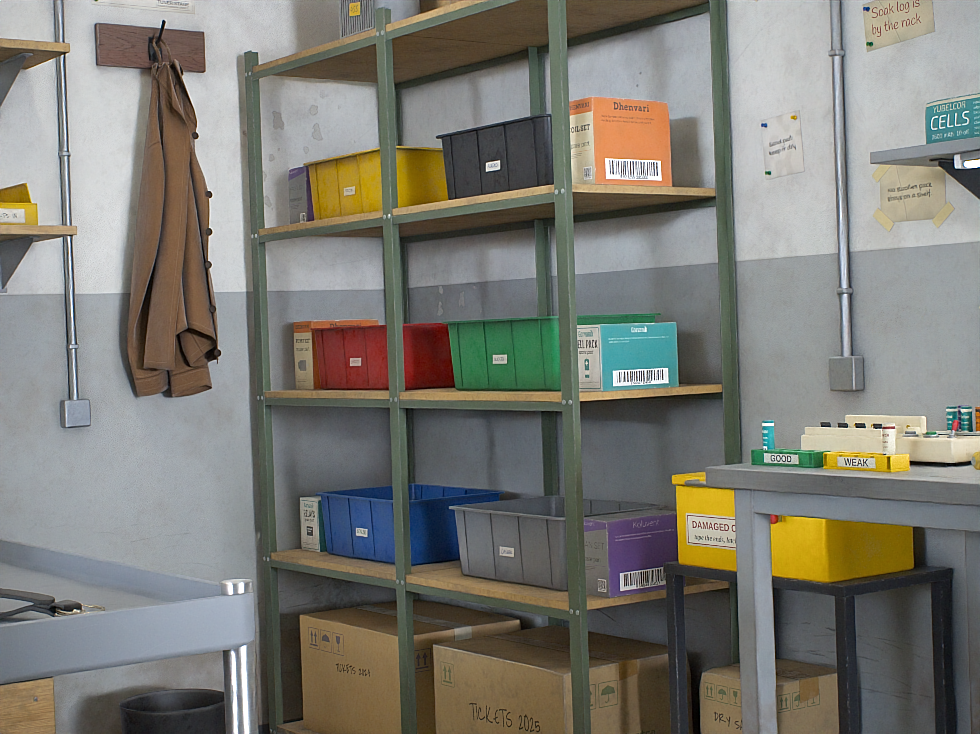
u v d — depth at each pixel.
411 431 4.467
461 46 3.926
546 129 3.384
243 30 4.282
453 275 4.298
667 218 3.645
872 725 3.233
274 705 4.222
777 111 3.374
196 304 4.005
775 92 3.376
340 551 4.093
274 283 4.326
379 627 3.956
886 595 3.194
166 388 4.096
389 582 3.779
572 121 3.340
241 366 4.269
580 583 3.254
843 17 3.227
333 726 4.073
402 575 3.729
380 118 3.733
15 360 3.927
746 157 3.448
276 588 4.243
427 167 3.899
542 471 4.031
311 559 4.060
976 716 2.945
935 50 3.055
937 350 3.076
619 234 3.774
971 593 2.944
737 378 3.482
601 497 3.858
